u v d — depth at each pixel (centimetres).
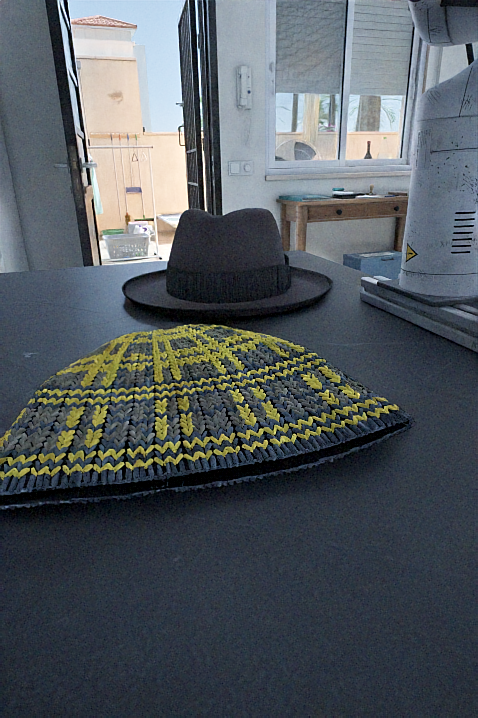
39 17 245.8
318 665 17.3
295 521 24.3
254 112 296.9
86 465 26.2
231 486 27.1
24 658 17.8
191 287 60.3
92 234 249.4
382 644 18.0
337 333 51.1
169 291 64.4
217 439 28.2
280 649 17.9
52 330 54.3
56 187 274.9
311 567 21.5
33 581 21.1
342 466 28.6
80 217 209.9
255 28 280.9
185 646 18.1
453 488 26.5
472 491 26.2
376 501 25.6
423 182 48.5
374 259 328.6
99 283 76.2
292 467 27.3
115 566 21.8
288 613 19.3
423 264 50.6
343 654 17.7
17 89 253.1
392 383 39.2
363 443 28.9
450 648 17.8
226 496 26.2
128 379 33.5
